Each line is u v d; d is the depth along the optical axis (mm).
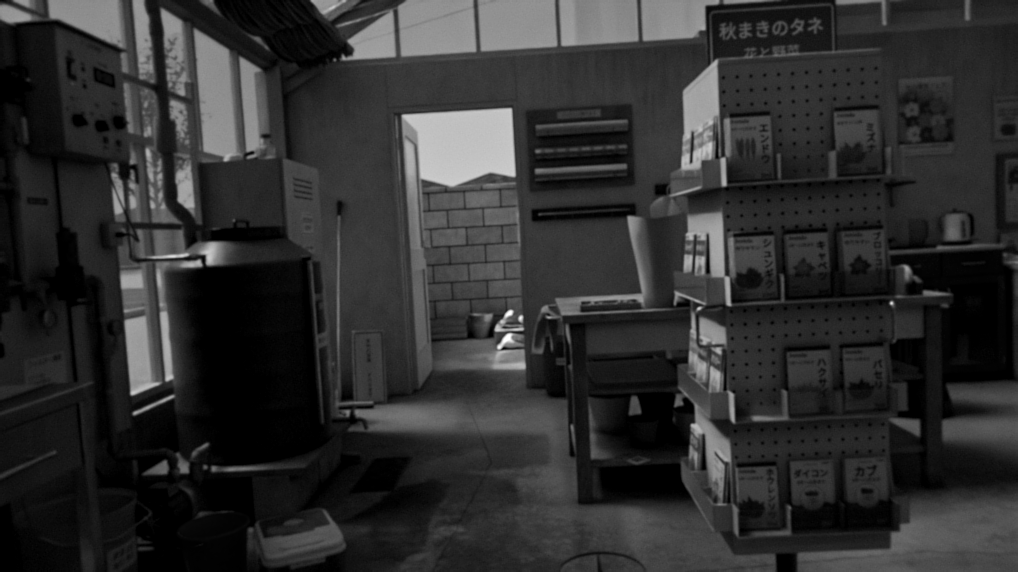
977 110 4955
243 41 4480
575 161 5040
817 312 1358
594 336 2888
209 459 2830
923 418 2888
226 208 3641
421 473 3423
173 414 3484
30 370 2301
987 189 4990
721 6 1465
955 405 4092
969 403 4118
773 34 1465
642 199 5062
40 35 2312
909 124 4969
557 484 3169
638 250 2855
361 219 5129
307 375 3098
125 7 3298
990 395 4269
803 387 1352
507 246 8159
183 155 3791
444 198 8143
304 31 4234
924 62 4944
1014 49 4921
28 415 1439
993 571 2192
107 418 2643
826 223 1347
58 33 2325
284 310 3007
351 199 5121
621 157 5029
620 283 5106
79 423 1627
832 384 1354
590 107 5012
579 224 5087
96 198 2702
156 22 3188
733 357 1369
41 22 2308
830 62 1327
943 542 2403
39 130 2332
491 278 8189
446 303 8223
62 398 1544
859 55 1325
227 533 2293
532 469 3390
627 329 2882
